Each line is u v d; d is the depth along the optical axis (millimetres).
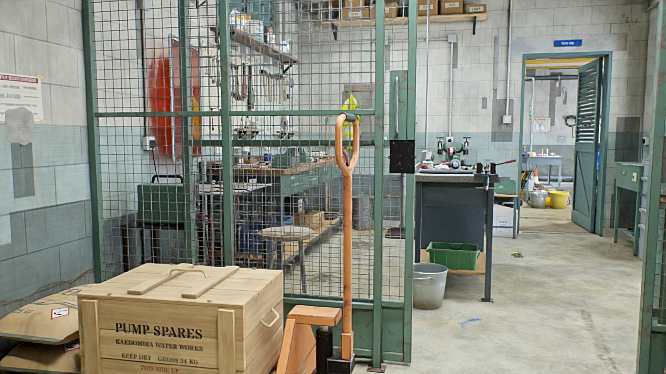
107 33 2912
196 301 1836
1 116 2236
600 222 5918
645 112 5654
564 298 3661
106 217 2941
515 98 5993
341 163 1844
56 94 2546
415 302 3432
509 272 4363
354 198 6271
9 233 2292
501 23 5945
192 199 2774
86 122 2761
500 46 5972
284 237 2670
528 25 5883
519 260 4787
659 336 2261
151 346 1888
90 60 2725
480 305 3509
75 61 2669
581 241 5657
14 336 2071
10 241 2299
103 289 1979
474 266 3693
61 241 2603
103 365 1937
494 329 3071
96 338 1912
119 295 1904
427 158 4425
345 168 1907
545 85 11989
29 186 2396
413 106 2437
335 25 6265
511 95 6000
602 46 5732
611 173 5846
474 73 6066
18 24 2313
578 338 2933
